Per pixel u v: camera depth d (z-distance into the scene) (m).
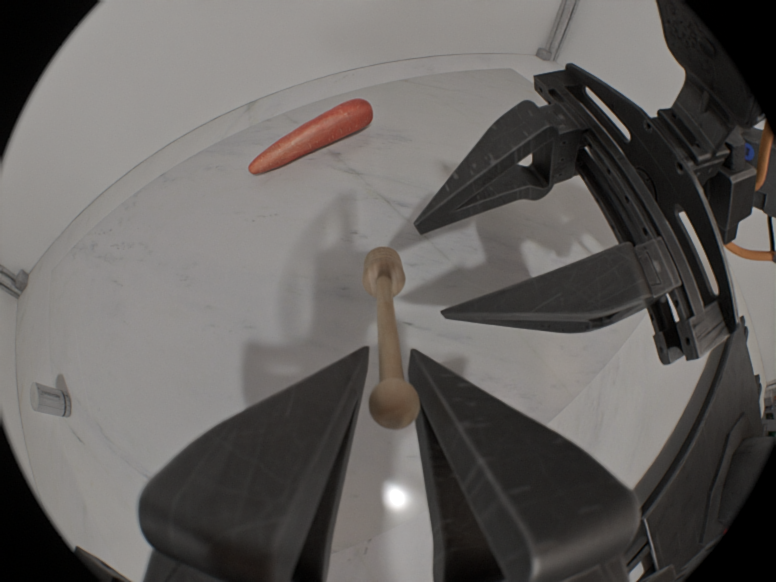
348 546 0.172
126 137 0.259
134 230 0.266
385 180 0.301
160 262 0.252
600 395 0.227
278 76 0.345
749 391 0.174
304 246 0.266
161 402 0.201
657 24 0.202
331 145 0.319
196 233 0.267
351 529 0.179
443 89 0.384
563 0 0.339
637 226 0.115
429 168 0.312
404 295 0.254
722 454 0.142
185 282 0.246
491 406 0.057
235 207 0.280
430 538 0.178
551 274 0.091
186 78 0.257
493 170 0.113
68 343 0.203
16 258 0.183
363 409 0.217
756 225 0.219
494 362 0.236
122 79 0.183
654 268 0.077
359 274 0.259
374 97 0.363
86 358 0.202
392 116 0.346
